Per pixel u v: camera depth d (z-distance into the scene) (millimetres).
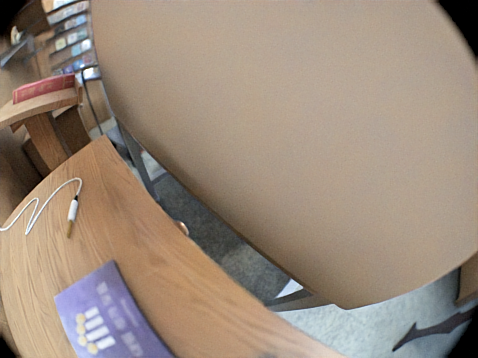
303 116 125
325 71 91
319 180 147
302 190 169
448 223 56
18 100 202
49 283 124
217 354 116
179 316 141
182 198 1285
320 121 117
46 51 741
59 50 889
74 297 120
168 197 1285
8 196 237
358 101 86
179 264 179
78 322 101
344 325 687
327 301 282
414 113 59
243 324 139
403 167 82
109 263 159
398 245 106
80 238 181
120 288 143
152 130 377
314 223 180
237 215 303
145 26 175
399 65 50
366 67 69
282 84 120
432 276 74
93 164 277
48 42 679
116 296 136
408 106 60
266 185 205
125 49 258
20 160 388
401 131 72
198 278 170
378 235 122
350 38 63
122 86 383
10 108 166
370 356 471
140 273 167
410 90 54
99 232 192
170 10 131
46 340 60
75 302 116
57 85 324
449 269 54
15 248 130
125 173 263
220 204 327
